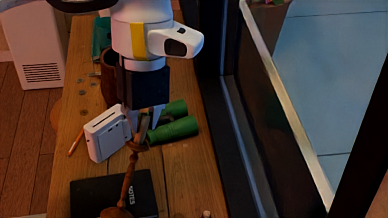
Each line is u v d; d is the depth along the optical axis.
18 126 2.623
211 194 1.125
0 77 2.973
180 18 1.773
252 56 1.614
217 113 1.316
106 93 1.301
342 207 0.423
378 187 0.363
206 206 1.098
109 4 0.569
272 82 1.501
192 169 1.186
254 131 1.325
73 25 1.727
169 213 1.082
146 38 0.592
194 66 1.525
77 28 1.711
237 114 1.313
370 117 0.356
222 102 1.353
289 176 1.197
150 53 0.602
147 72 0.630
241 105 1.344
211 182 1.154
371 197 0.372
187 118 1.256
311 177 1.195
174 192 1.129
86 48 1.610
